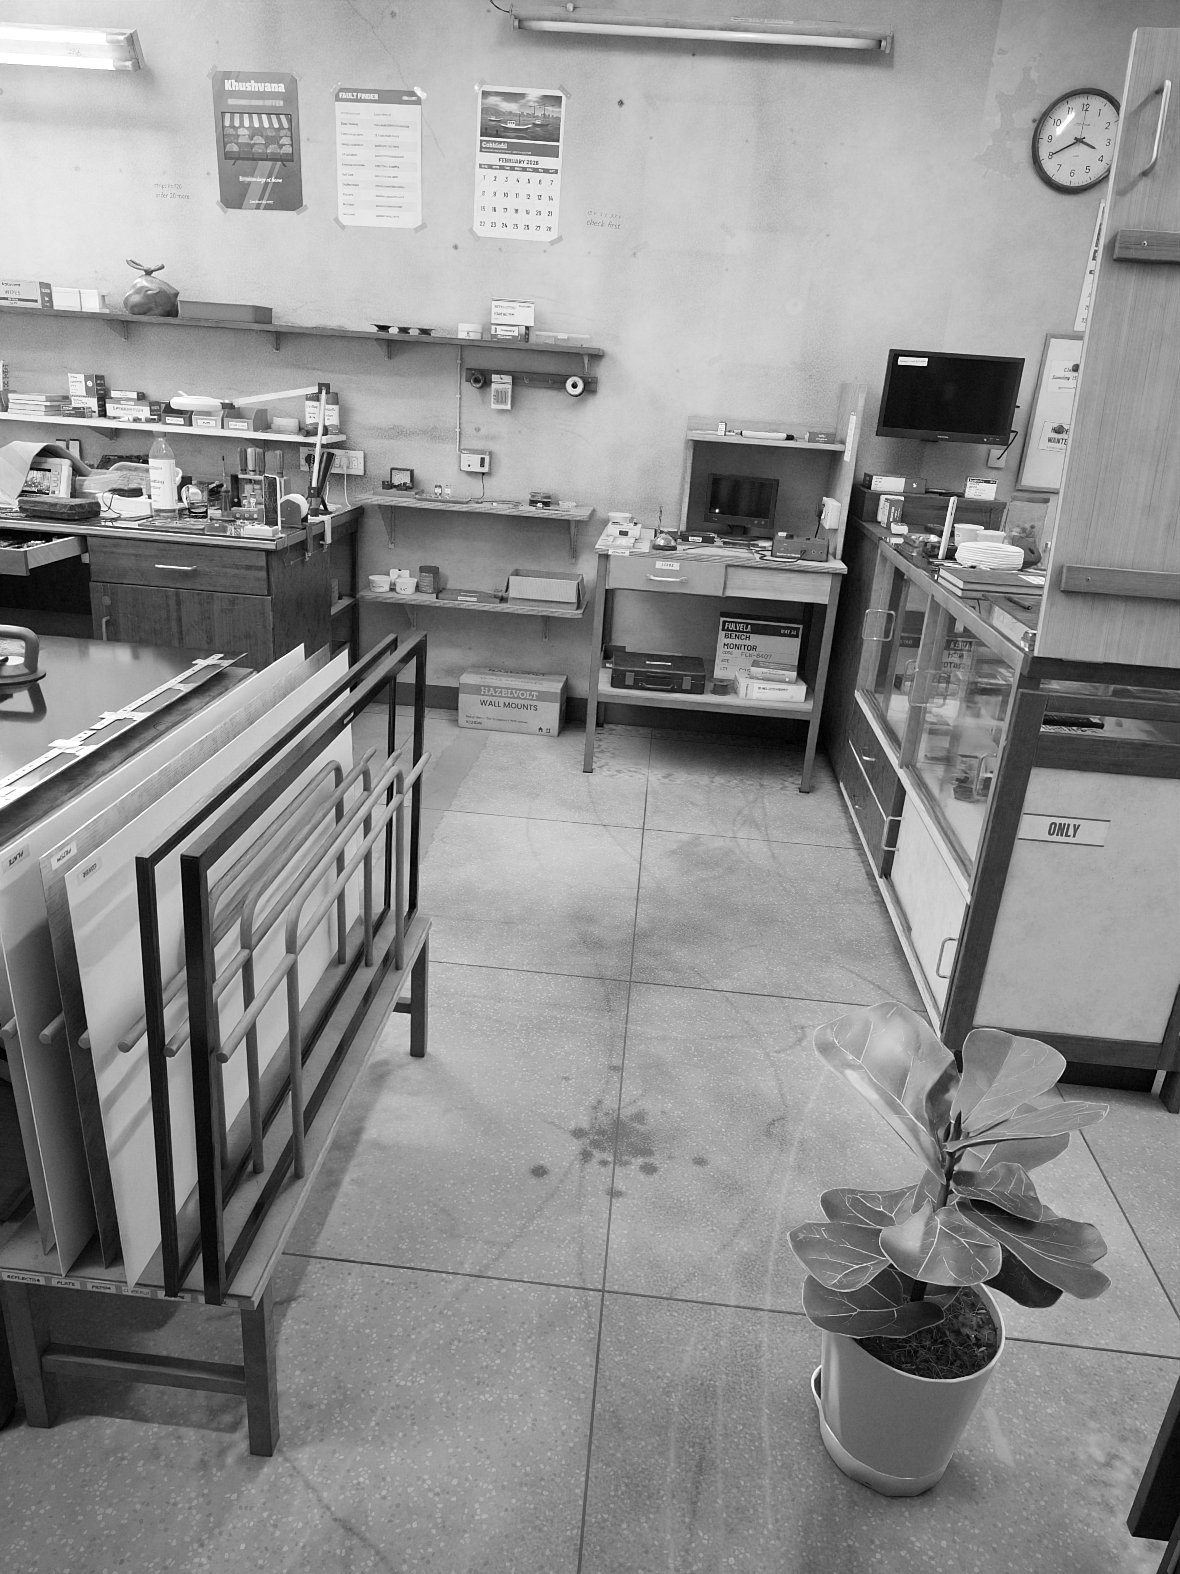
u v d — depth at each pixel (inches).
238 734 61.50
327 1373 58.76
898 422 144.19
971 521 144.67
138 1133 48.61
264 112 144.58
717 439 143.58
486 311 151.21
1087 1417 59.42
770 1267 67.97
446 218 147.42
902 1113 52.17
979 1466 56.24
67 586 159.29
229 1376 52.74
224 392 158.05
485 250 148.44
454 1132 77.87
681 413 153.92
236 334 155.03
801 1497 54.01
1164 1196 76.64
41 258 153.52
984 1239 46.55
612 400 154.05
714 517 153.94
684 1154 77.34
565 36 138.73
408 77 141.80
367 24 140.05
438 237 148.34
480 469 157.06
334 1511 51.77
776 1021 94.37
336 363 155.33
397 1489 52.99
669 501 158.41
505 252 148.33
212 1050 43.82
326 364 155.49
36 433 162.43
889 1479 53.68
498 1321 62.72
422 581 160.99
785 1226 71.38
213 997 47.60
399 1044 87.42
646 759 156.72
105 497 139.33
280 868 54.85
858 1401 52.55
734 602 162.92
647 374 152.43
